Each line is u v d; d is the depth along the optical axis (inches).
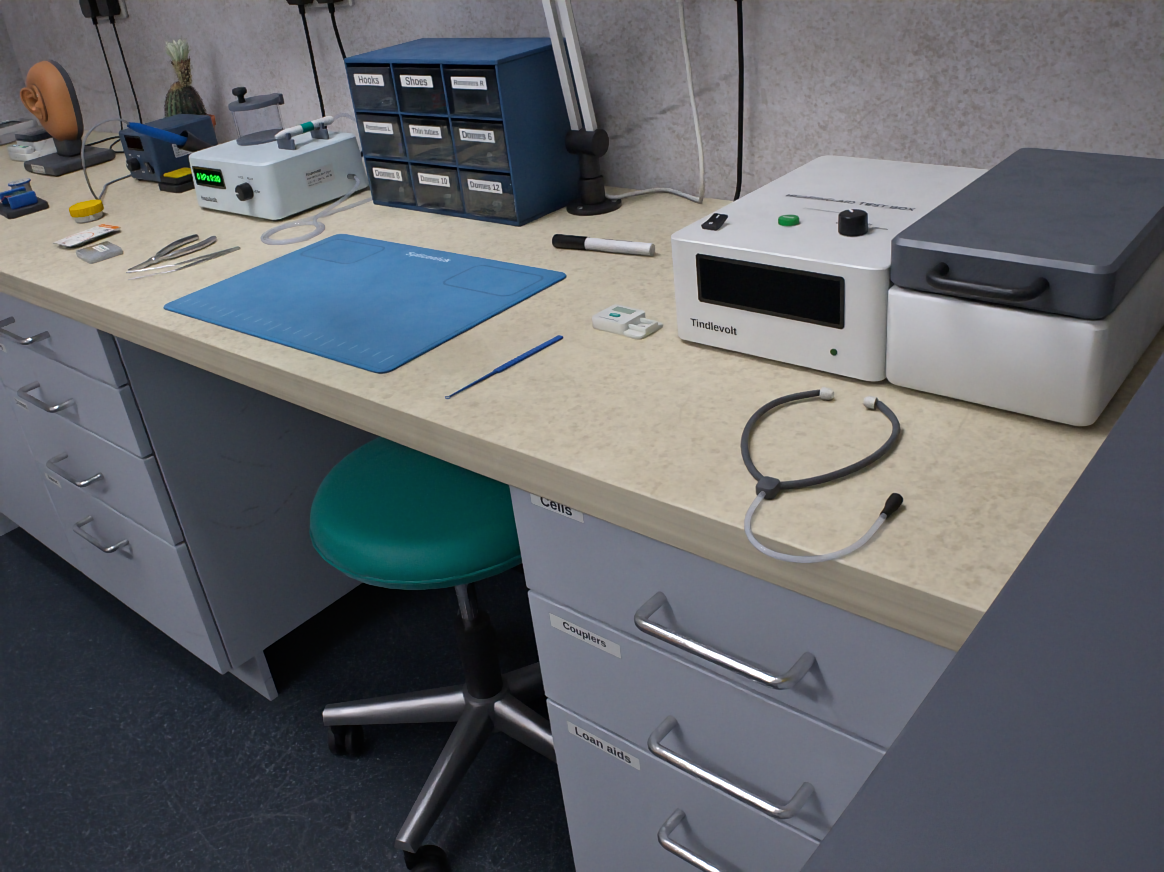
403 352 38.03
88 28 85.54
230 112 76.62
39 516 76.18
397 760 60.58
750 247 32.61
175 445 56.76
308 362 38.59
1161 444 17.16
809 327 32.23
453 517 46.97
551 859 53.16
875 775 11.80
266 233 54.87
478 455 32.31
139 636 74.00
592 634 34.19
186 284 48.77
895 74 42.37
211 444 58.52
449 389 35.09
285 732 63.67
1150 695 12.31
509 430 31.99
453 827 55.73
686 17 47.70
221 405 58.42
